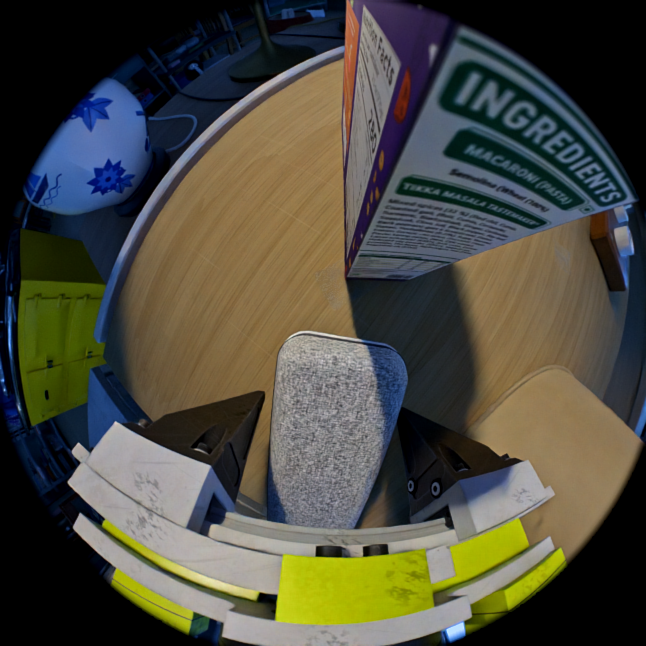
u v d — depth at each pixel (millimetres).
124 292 127
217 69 163
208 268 124
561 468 53
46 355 385
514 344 125
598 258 111
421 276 122
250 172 118
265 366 129
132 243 129
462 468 55
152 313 128
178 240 123
